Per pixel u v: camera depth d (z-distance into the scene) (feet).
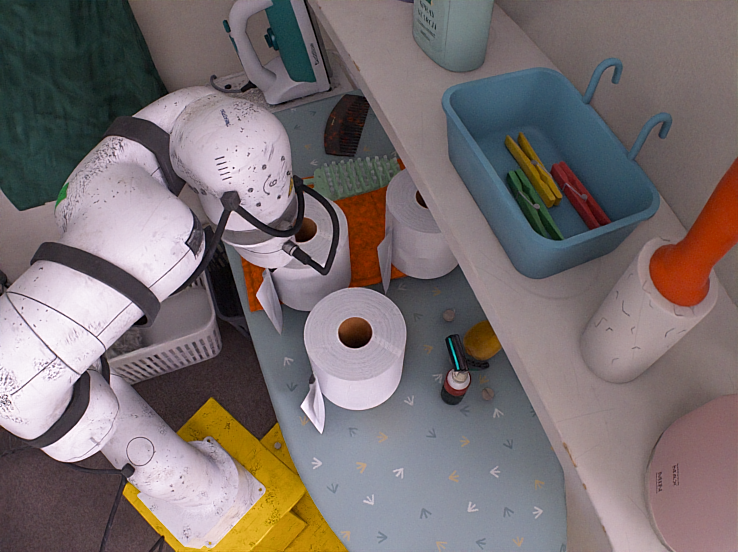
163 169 1.309
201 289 5.798
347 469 2.151
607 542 0.963
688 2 1.024
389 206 2.312
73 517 4.581
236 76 3.474
